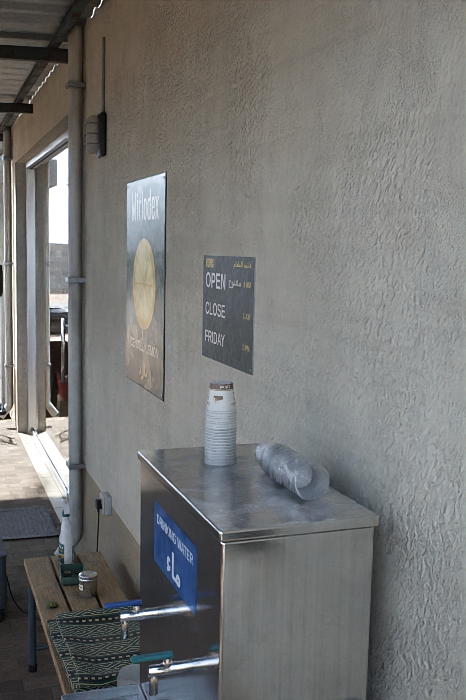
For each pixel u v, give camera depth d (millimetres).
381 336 1545
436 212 1369
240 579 1383
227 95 2301
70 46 4301
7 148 8040
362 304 1610
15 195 7865
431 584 1405
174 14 2771
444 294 1353
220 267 2374
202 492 1569
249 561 1384
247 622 1396
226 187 2325
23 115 7105
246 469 1740
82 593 3246
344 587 1452
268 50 2021
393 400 1510
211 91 2429
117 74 3607
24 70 5492
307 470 1581
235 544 1372
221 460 1768
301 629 1433
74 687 2536
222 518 1419
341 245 1687
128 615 1739
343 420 1694
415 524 1448
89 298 4337
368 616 1476
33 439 7849
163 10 2897
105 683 2540
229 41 2277
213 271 2433
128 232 3447
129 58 3391
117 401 3739
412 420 1451
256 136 2106
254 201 2129
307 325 1846
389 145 1503
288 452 1618
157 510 1748
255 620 1401
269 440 2068
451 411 1341
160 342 3005
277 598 1410
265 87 2044
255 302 2137
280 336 1989
